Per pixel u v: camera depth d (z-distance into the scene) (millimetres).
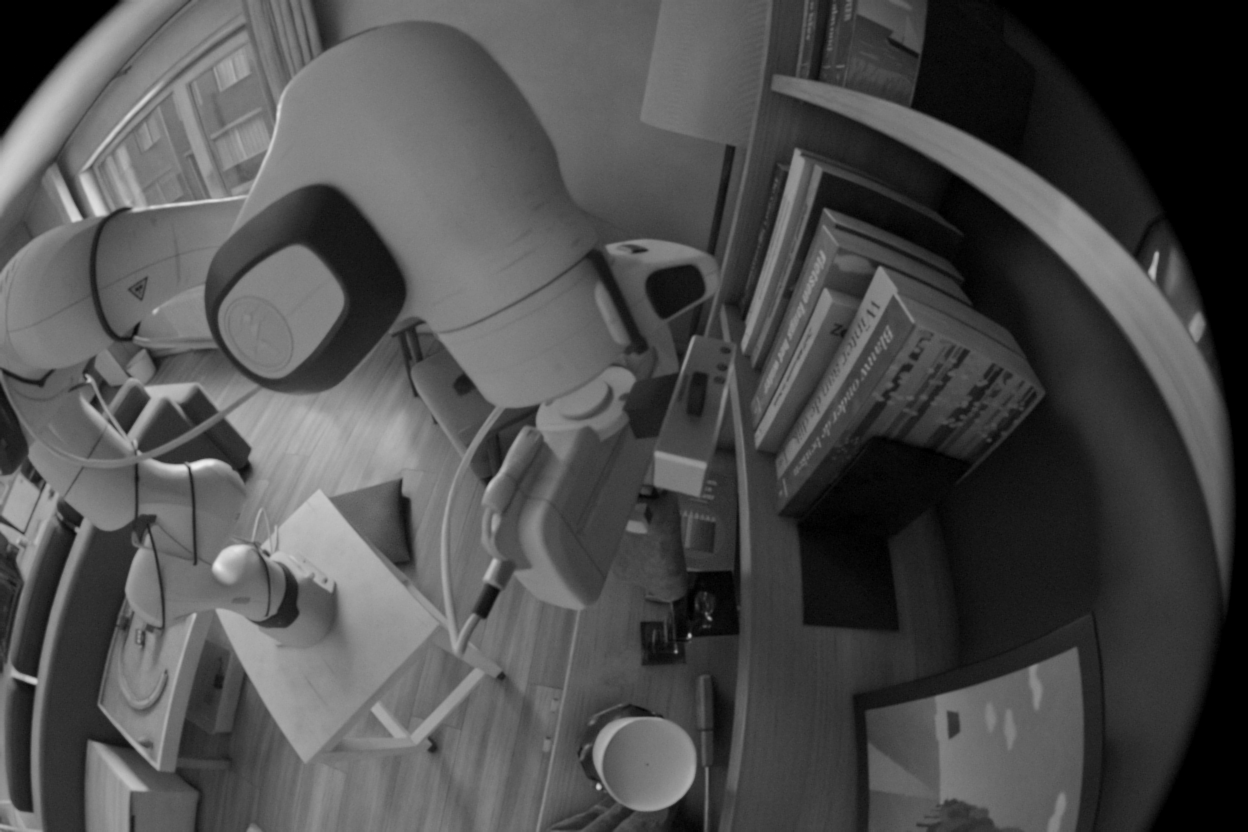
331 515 809
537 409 1148
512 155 105
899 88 119
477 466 1306
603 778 237
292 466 1808
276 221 98
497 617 1435
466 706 1279
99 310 118
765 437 363
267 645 665
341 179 98
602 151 1246
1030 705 106
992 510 253
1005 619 214
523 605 1456
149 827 654
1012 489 226
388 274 124
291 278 112
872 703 235
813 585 310
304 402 2034
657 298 162
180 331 2168
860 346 221
